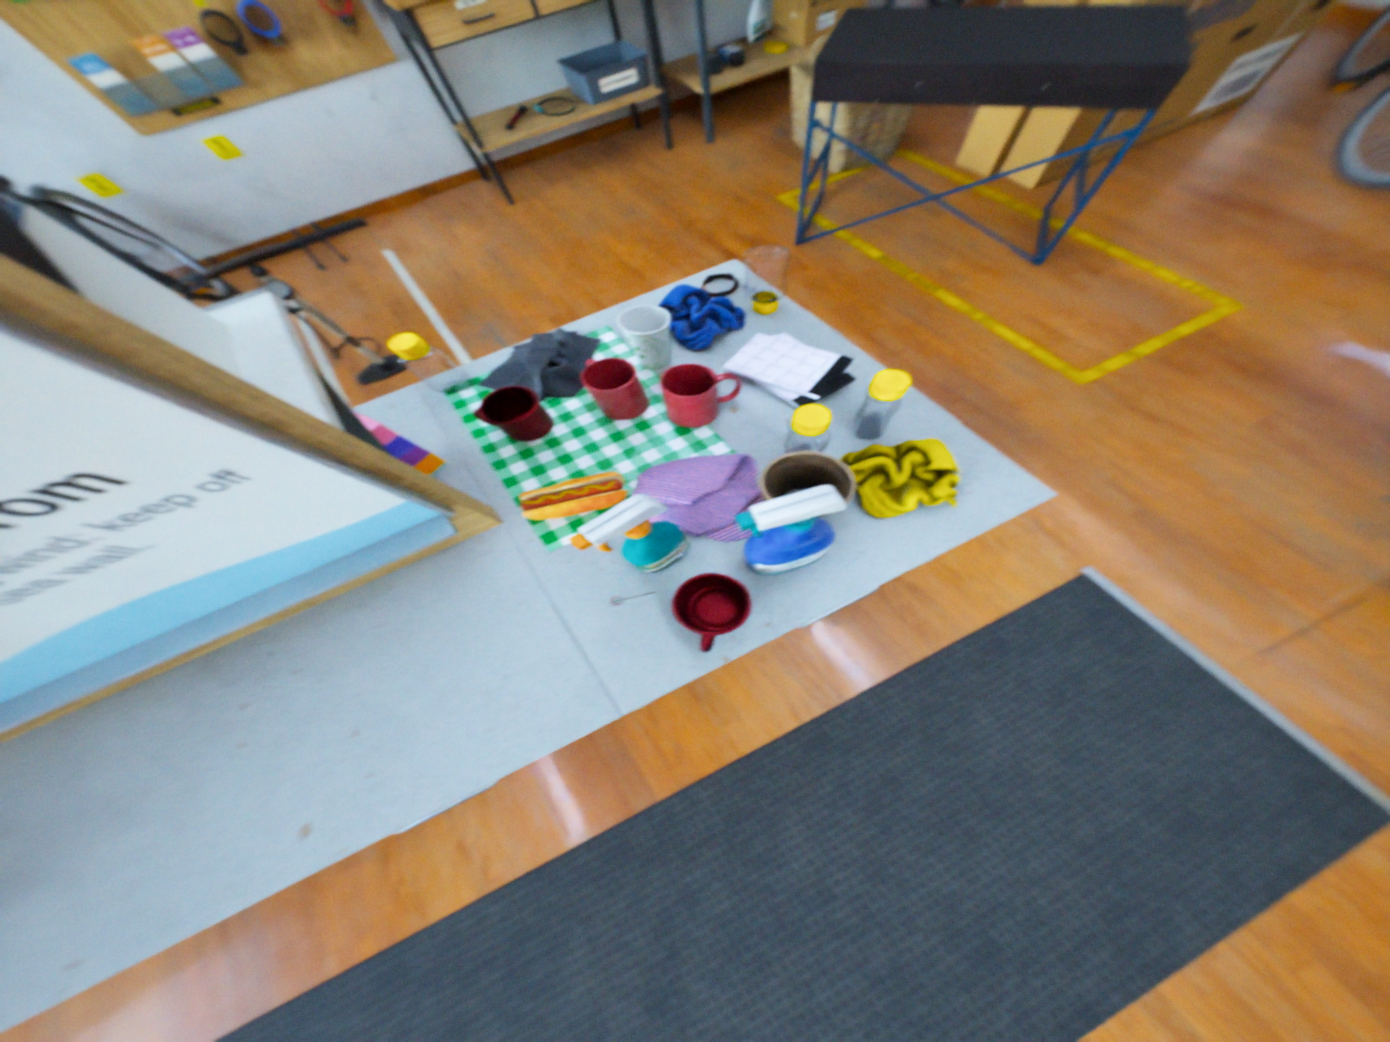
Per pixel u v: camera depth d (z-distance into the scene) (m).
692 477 0.673
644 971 1.082
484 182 2.721
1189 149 2.292
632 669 0.586
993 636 1.347
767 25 2.709
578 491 0.660
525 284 2.263
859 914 1.094
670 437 0.742
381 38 2.076
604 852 1.192
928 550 0.622
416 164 2.547
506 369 0.840
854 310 1.992
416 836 1.248
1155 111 1.428
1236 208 2.073
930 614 1.393
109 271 0.414
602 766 1.285
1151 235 2.042
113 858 0.540
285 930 1.179
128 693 0.629
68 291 0.270
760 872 1.146
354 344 1.885
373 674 0.611
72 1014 1.140
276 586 0.554
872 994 1.031
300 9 1.907
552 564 0.661
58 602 0.422
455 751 0.560
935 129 2.564
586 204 2.528
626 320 0.745
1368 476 1.469
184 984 1.147
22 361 0.254
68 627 0.458
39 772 0.591
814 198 2.375
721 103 2.901
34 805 0.574
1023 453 1.611
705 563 0.641
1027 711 1.253
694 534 0.651
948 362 1.820
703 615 0.605
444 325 2.176
